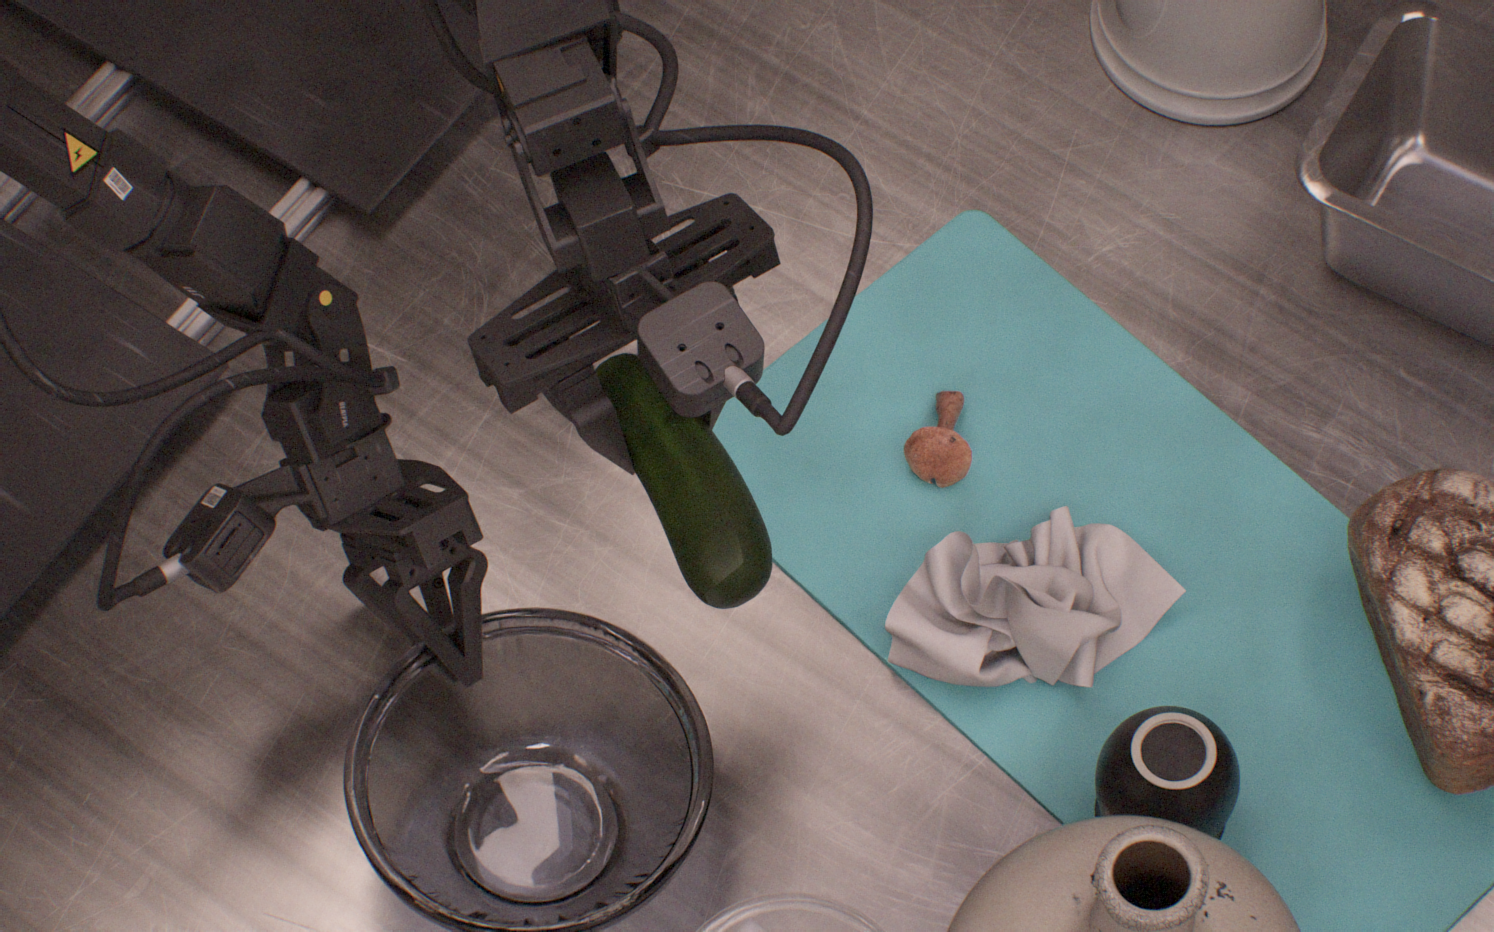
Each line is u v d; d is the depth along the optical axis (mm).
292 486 1888
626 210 1700
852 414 2094
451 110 2175
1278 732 1991
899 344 2118
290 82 2187
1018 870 1785
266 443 2089
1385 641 1972
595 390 1775
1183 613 2028
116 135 1802
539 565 2049
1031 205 2173
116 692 2008
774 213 2170
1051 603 1967
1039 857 1785
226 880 1951
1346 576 2040
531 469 2081
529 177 1697
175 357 2088
